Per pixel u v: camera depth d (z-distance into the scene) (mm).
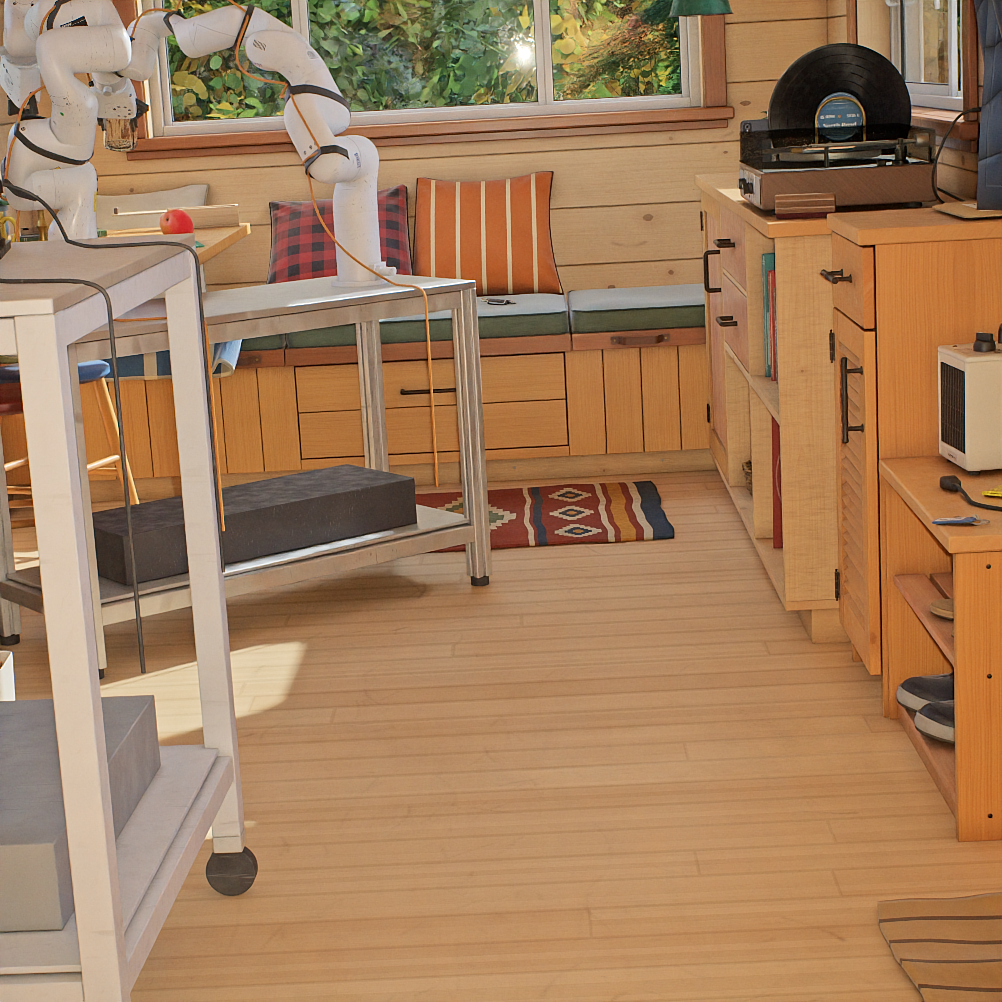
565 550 4852
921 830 3021
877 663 3515
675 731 3520
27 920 2275
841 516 3764
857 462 3582
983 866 2878
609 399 5583
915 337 3398
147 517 4249
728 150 6056
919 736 3298
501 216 5945
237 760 2897
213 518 2801
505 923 2777
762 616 4199
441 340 5539
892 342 3400
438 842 3079
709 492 5397
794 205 3867
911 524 3449
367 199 4435
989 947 2610
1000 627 2901
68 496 2061
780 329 3854
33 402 2043
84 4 3903
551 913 2801
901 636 3489
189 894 2935
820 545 3938
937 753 3206
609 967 2626
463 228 5933
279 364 5552
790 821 3084
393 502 4479
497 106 6141
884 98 4387
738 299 4565
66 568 2077
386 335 5537
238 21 4493
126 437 5617
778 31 5984
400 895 2890
